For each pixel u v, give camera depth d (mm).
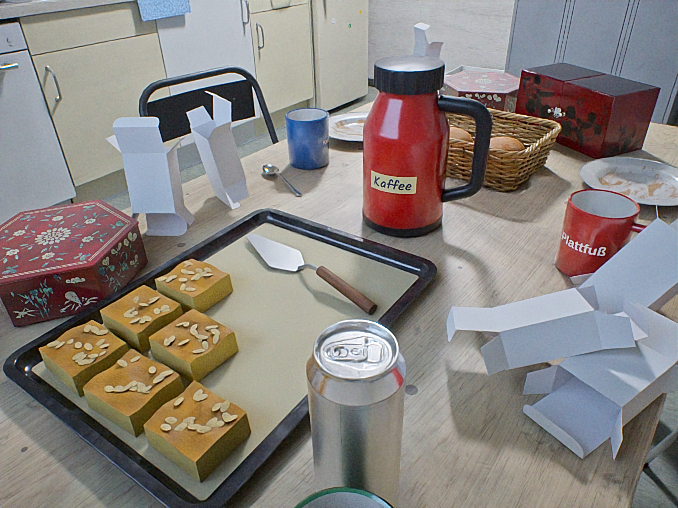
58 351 534
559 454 454
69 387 528
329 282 643
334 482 364
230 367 549
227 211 854
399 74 653
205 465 434
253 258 726
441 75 670
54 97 2182
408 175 708
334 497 330
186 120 1535
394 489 386
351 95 3727
